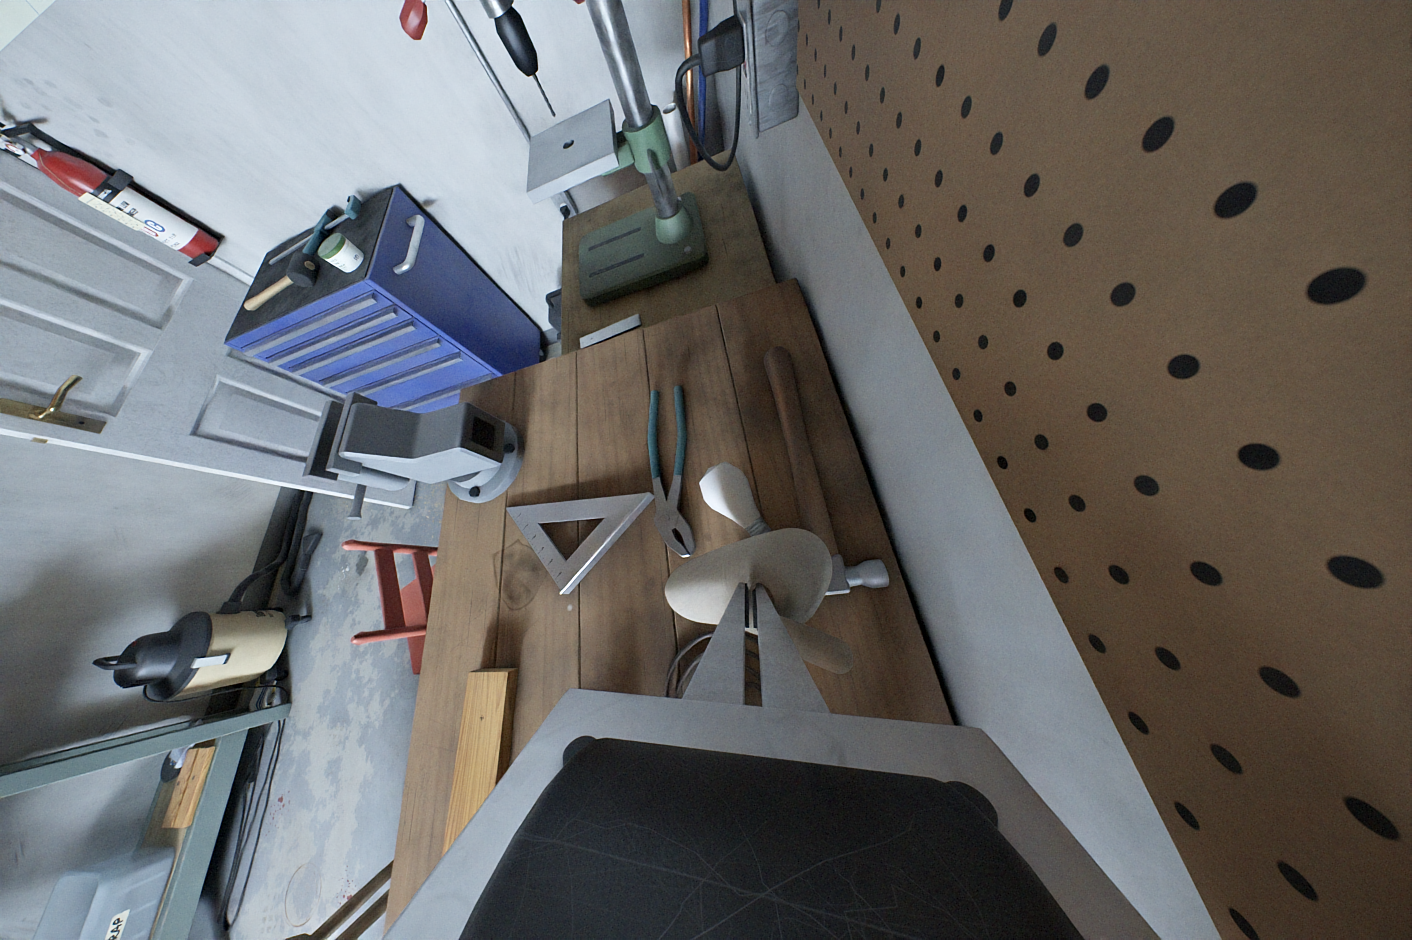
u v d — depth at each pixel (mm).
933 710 313
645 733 61
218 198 1130
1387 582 62
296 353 1157
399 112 1003
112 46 830
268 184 1115
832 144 255
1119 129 86
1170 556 96
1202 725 97
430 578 1078
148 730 1428
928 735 58
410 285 1107
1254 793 89
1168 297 84
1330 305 62
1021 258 121
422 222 1132
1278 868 88
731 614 150
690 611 258
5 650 1246
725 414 474
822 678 344
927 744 57
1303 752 78
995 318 139
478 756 395
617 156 547
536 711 412
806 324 485
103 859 1331
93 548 1449
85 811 1318
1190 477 87
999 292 134
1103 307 98
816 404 441
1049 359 119
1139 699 114
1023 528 150
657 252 723
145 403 1084
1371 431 60
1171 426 89
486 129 1065
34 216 983
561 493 507
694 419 485
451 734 432
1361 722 69
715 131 1150
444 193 1206
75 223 1048
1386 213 55
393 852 1268
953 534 254
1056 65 96
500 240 1381
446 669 464
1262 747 85
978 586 237
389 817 1315
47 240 993
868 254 288
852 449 410
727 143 1074
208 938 1357
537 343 1759
